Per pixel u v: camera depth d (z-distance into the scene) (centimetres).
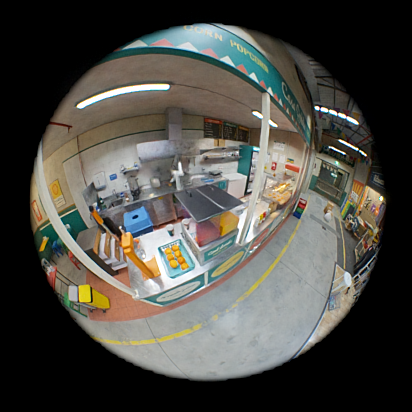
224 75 54.7
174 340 48.9
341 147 217.5
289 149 248.7
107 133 123.7
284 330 41.7
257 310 90.0
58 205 73.0
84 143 92.9
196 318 86.7
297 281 112.8
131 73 24.7
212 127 259.2
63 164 64.0
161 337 48.7
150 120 169.0
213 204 71.5
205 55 12.0
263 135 53.0
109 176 169.5
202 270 81.4
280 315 69.8
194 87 82.1
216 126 263.7
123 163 180.1
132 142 171.3
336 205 347.4
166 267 79.8
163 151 167.7
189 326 74.1
